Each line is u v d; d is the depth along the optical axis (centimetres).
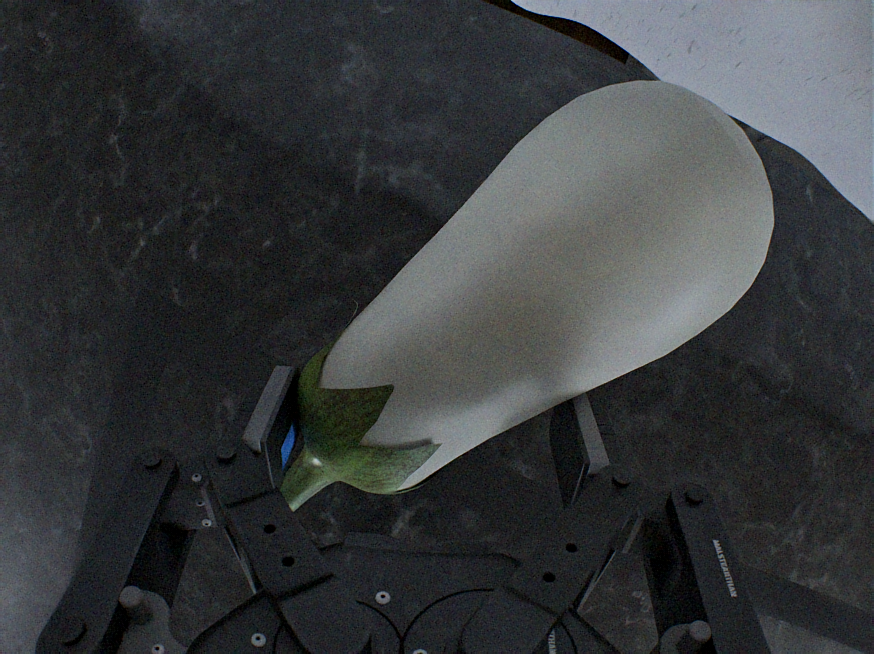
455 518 31.4
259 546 9.2
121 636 7.9
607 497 11.7
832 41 19.6
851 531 31.3
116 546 9.1
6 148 31.1
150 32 30.8
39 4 30.8
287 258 31.1
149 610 8.4
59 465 31.5
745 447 31.2
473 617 8.1
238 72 30.9
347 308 31.1
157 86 30.9
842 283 30.9
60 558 31.6
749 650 7.8
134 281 31.2
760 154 30.8
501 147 30.9
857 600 31.4
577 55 30.8
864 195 29.0
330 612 7.9
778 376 31.1
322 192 31.0
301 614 7.8
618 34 29.6
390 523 31.4
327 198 31.0
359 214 31.0
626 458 31.2
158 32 30.8
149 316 31.2
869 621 31.4
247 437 12.8
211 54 30.9
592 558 9.5
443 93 30.9
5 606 31.8
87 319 31.3
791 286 31.0
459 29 30.8
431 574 9.7
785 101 26.0
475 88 30.8
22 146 31.0
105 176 31.1
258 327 31.2
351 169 31.0
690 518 11.0
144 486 10.7
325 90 30.9
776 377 31.1
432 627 8.7
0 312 31.3
